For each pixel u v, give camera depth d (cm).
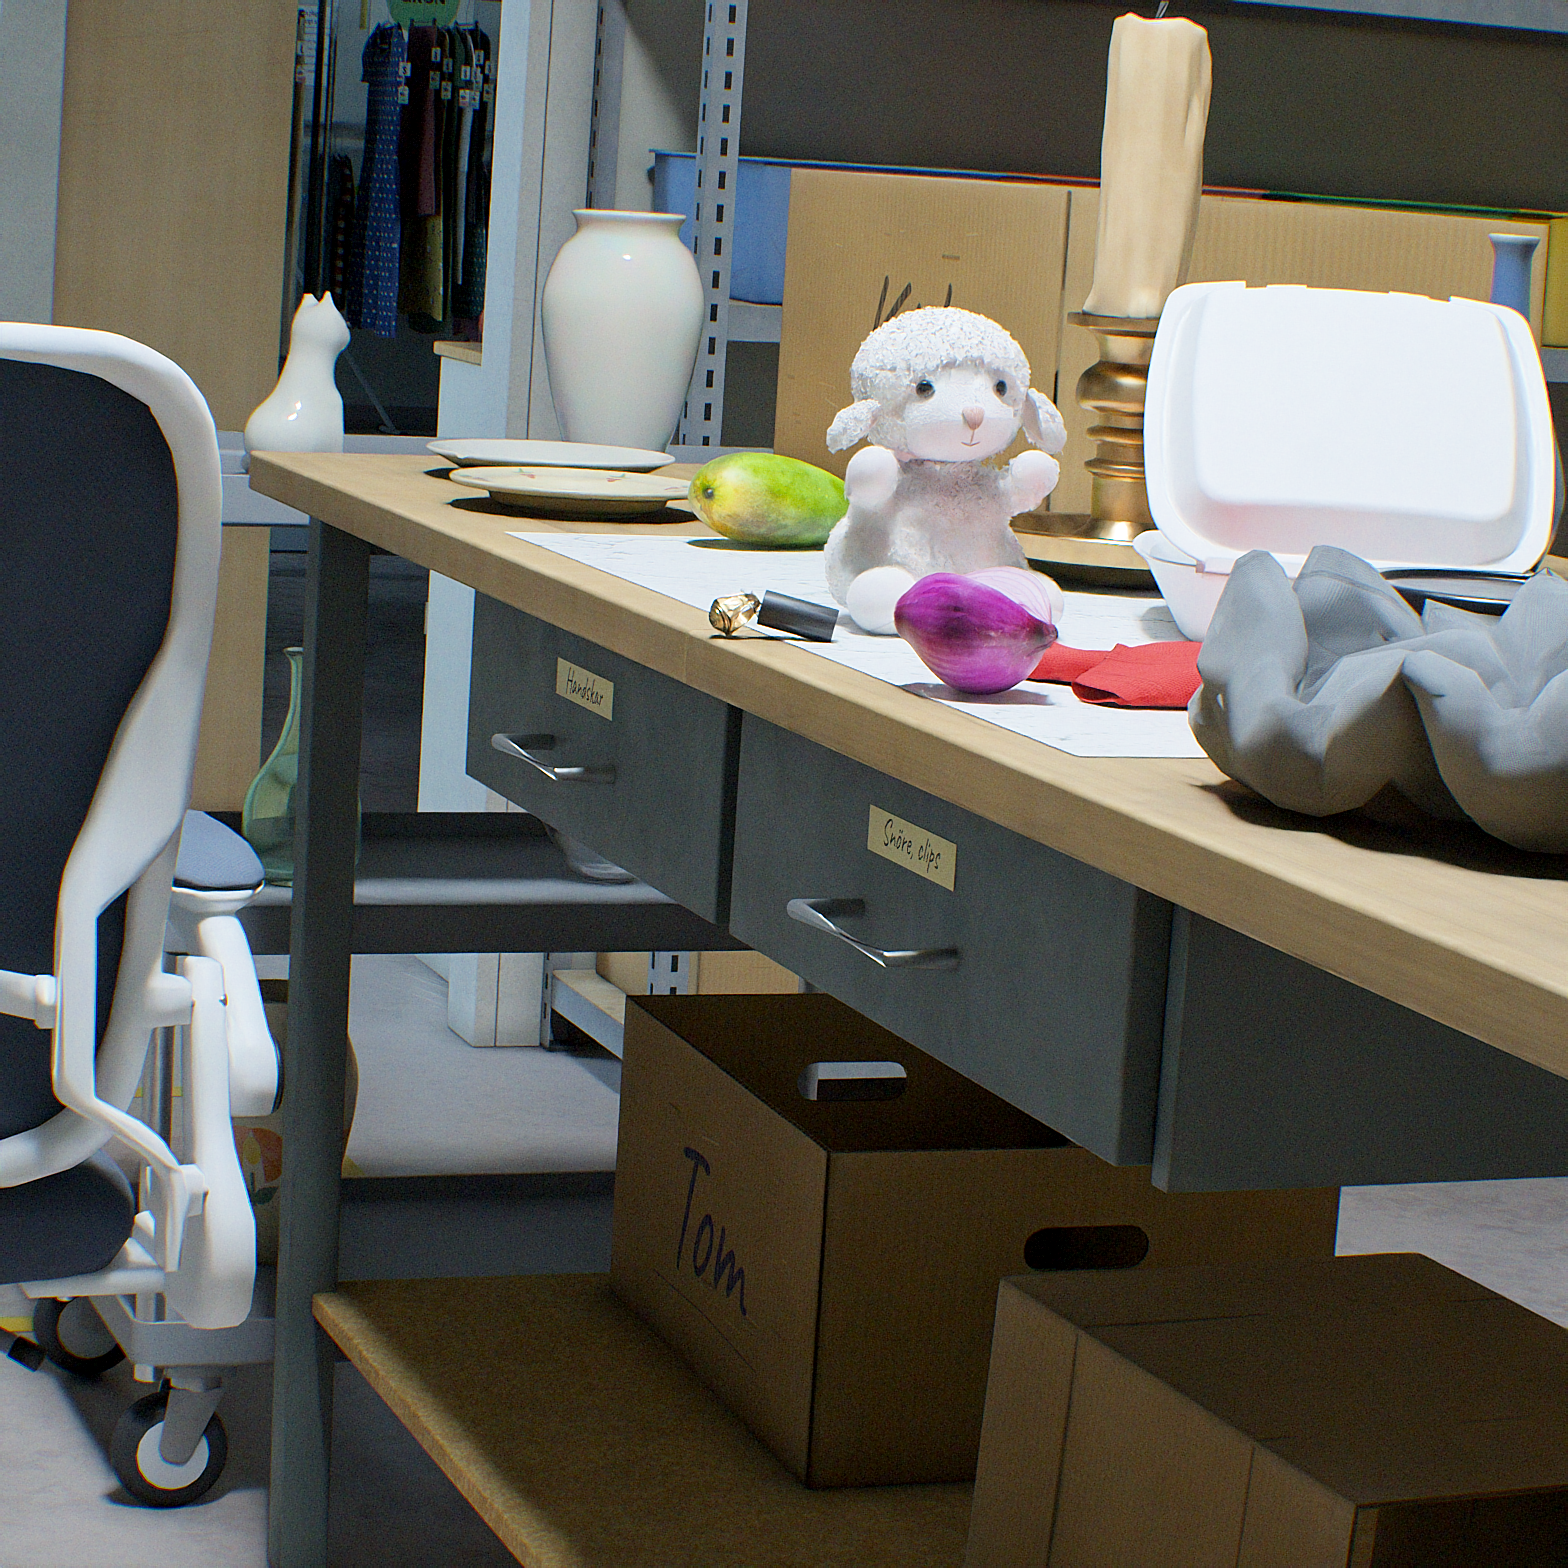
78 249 648.1
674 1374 303.8
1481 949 140.2
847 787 203.0
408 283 1276.6
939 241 294.3
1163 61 246.8
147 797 245.4
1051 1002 179.8
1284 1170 174.3
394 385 1539.1
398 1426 365.3
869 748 192.4
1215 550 220.2
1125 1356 236.6
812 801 207.5
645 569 244.4
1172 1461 230.4
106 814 245.0
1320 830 163.6
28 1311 391.8
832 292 312.3
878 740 191.3
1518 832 157.4
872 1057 329.2
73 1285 261.2
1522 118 550.7
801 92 514.0
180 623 242.8
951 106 521.3
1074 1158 281.3
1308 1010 173.4
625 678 235.9
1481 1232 457.6
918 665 207.1
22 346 230.5
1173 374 228.3
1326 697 162.8
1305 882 151.6
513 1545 267.4
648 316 341.1
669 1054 310.4
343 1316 312.8
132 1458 336.5
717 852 221.1
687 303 343.3
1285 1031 173.2
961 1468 282.6
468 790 520.7
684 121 509.2
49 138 634.5
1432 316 228.1
